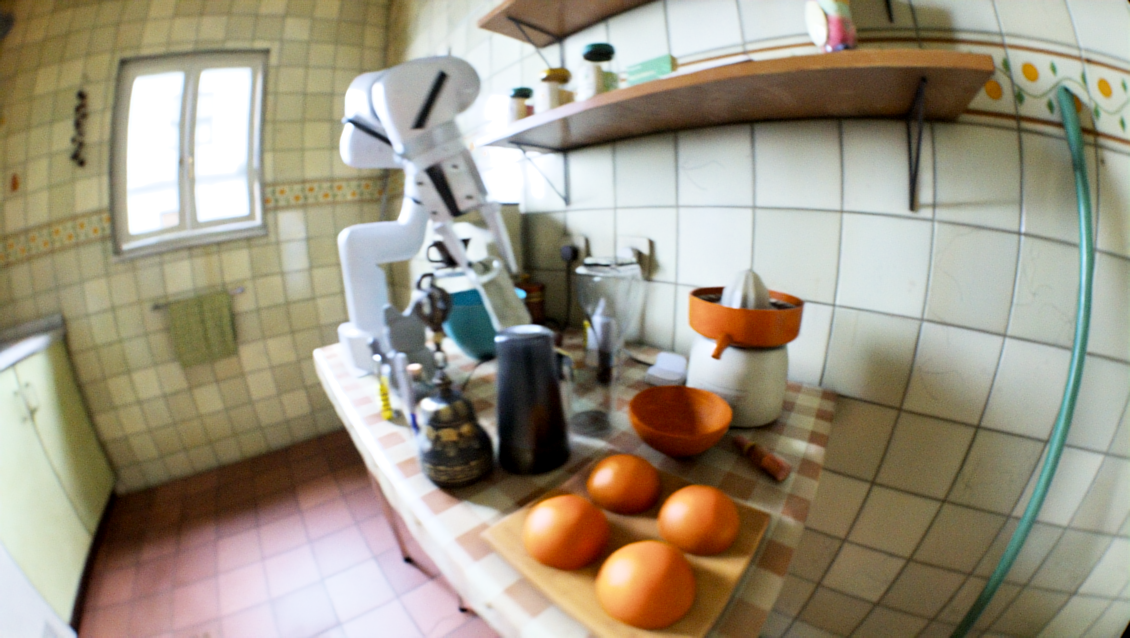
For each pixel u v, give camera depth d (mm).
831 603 484
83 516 432
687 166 606
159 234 950
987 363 287
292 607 669
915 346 377
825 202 448
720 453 374
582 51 529
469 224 938
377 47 1479
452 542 265
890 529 407
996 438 271
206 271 1130
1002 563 165
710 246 610
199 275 1107
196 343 1084
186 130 940
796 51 407
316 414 1605
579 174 791
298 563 838
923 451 370
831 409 429
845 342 463
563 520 241
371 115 376
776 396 399
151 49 655
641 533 258
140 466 880
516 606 206
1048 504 172
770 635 594
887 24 286
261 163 1255
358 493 1241
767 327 364
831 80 286
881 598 402
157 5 579
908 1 245
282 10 1057
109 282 769
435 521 289
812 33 284
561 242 863
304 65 1243
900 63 202
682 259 656
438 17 1105
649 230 695
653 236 692
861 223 414
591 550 230
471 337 653
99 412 733
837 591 478
